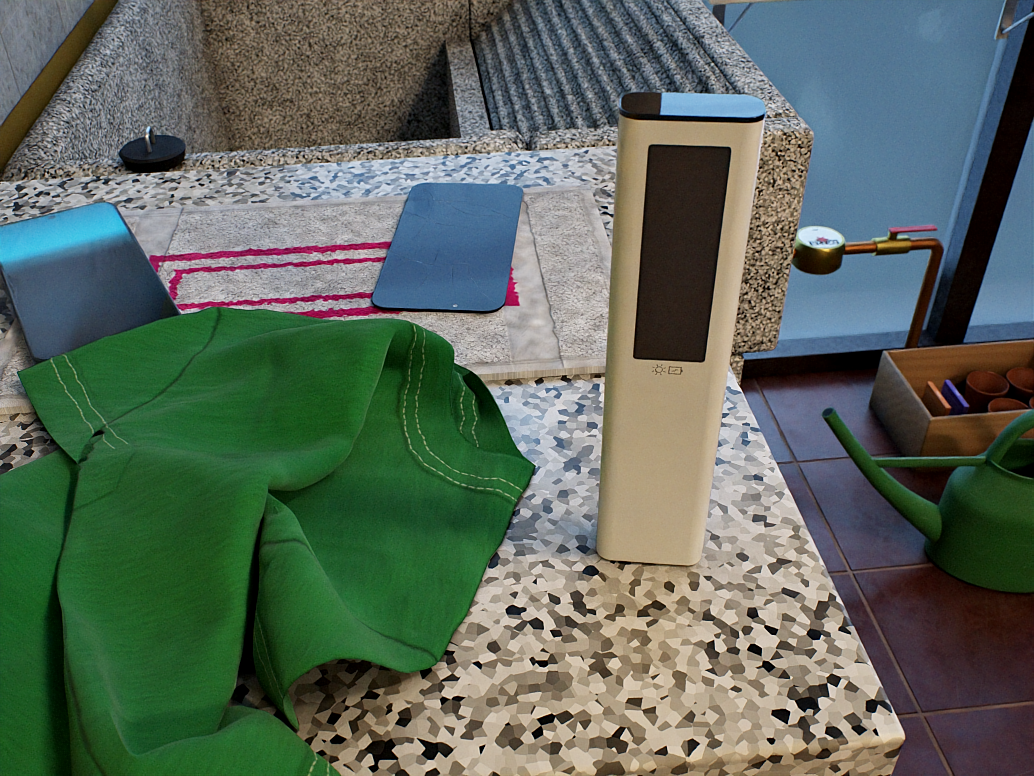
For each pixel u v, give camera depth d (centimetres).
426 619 35.6
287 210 60.3
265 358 45.8
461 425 44.4
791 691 33.3
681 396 32.9
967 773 127.7
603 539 37.4
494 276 53.4
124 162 72.6
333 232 58.0
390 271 54.0
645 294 30.7
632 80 99.5
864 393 190.3
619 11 112.4
